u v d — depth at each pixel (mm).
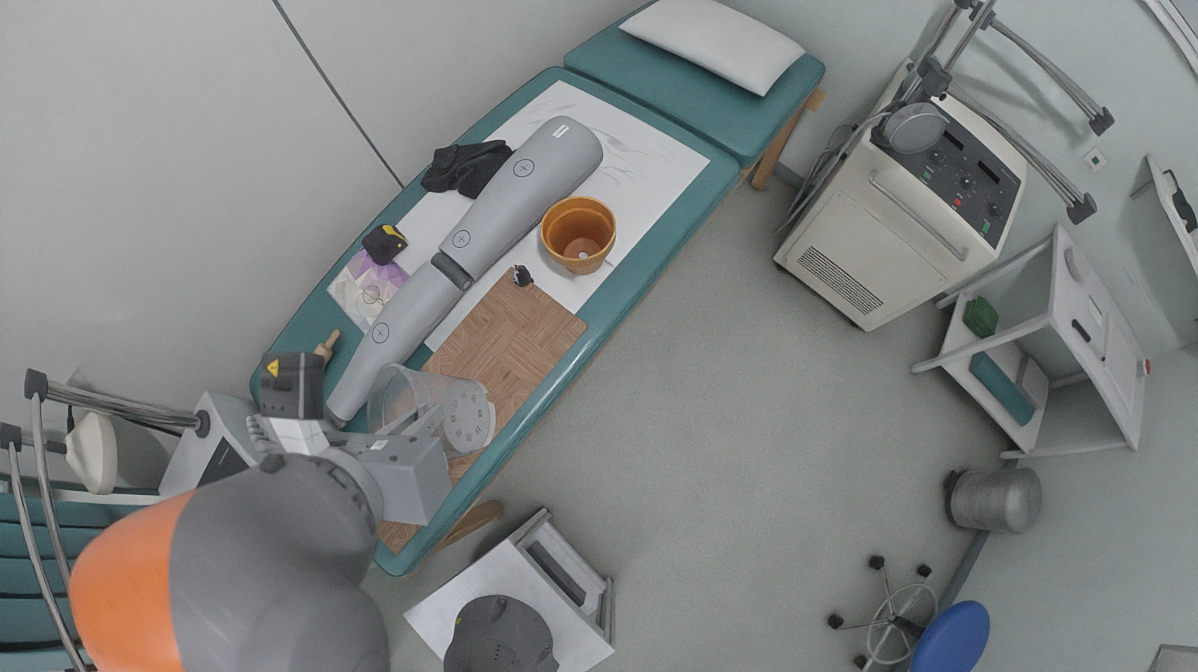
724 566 1293
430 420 379
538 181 793
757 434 1432
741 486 1379
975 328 1296
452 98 961
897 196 900
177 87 352
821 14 976
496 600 794
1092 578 507
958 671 665
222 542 105
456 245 774
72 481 342
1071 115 555
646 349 1533
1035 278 1035
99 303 376
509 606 771
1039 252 926
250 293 765
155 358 560
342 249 974
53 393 228
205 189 523
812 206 1180
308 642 96
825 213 1152
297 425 201
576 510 1367
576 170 830
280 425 202
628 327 1558
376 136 842
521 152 809
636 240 886
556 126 814
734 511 1353
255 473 167
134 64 248
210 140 476
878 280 1195
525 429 777
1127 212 536
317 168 752
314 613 107
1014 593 818
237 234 651
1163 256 454
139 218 407
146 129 338
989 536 1155
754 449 1416
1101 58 354
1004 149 759
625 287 855
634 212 906
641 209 908
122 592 54
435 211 921
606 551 1322
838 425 1430
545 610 799
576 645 771
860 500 1338
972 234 786
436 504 273
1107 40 301
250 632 84
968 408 1418
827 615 1205
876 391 1462
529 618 762
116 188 332
